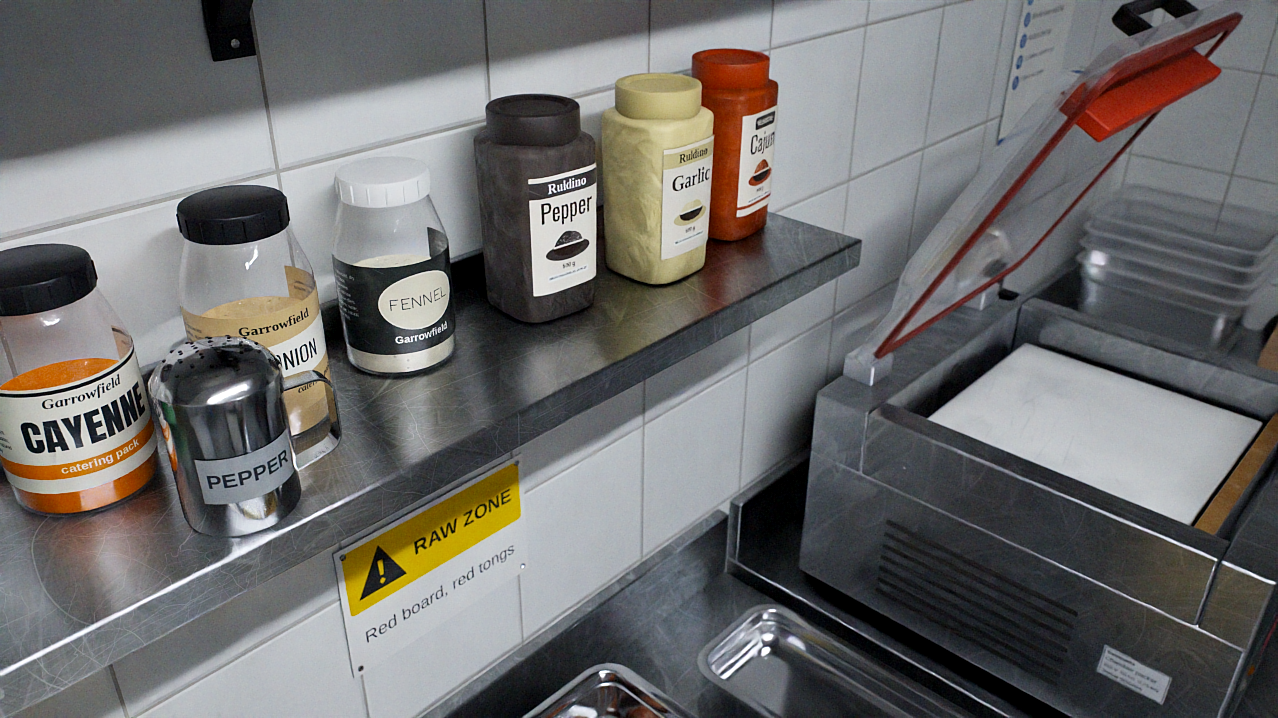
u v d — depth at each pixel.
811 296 1.388
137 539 0.592
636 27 0.965
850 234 1.411
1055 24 1.682
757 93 0.943
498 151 0.782
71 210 0.645
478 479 1.005
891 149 1.417
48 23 0.600
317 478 0.647
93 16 0.617
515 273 0.823
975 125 1.593
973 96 1.553
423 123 0.821
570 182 0.799
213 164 0.703
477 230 0.902
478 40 0.834
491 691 1.109
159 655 0.804
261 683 0.892
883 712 1.204
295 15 0.711
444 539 0.998
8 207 0.617
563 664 1.197
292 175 0.751
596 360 0.789
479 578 1.057
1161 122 2.097
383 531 0.933
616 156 0.876
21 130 0.609
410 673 1.034
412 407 0.724
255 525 0.595
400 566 0.965
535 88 0.897
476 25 0.828
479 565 1.050
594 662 1.246
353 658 0.959
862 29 1.259
